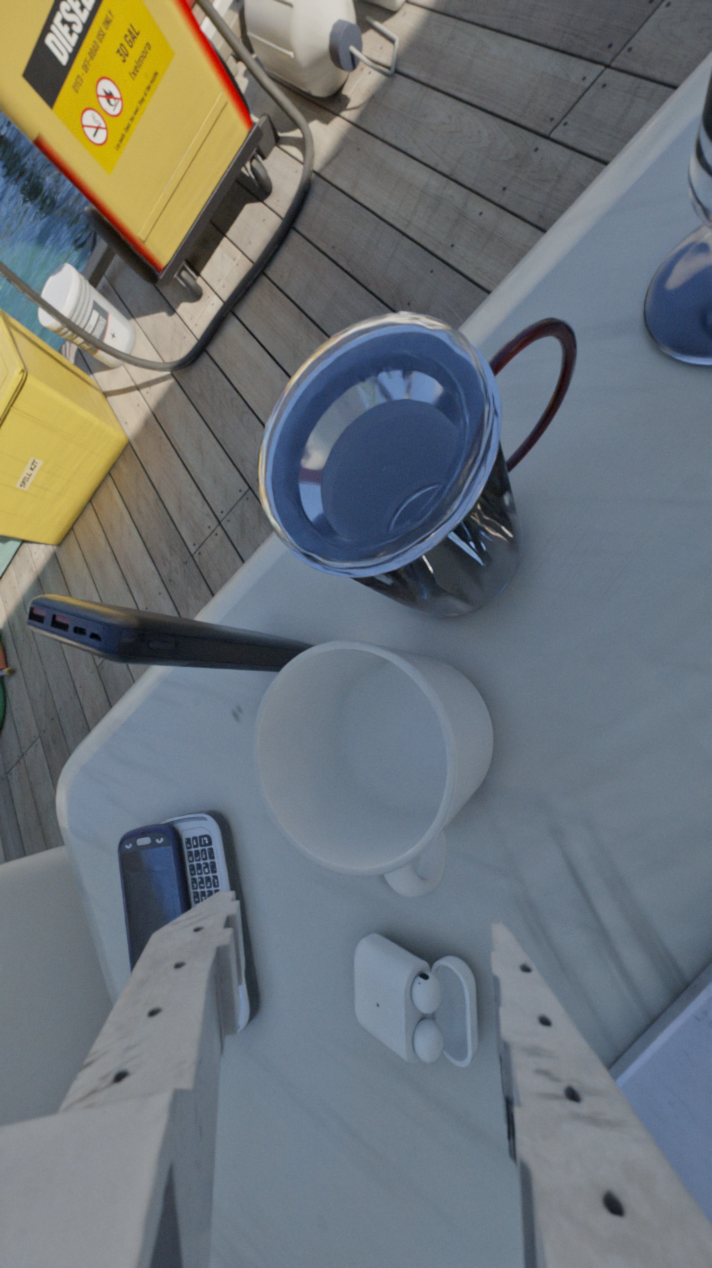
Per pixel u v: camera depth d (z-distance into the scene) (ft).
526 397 0.722
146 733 1.111
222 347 4.297
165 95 3.358
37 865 1.574
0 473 4.394
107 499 5.035
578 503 0.667
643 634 0.610
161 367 4.463
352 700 0.791
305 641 0.893
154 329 4.930
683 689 0.582
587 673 0.639
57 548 5.487
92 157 3.408
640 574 0.619
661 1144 0.519
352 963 0.776
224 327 4.315
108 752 1.180
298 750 0.656
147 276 4.711
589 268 0.693
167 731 1.073
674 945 0.562
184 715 1.049
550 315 0.716
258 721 0.573
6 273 3.415
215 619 1.033
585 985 0.604
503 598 0.708
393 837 0.582
